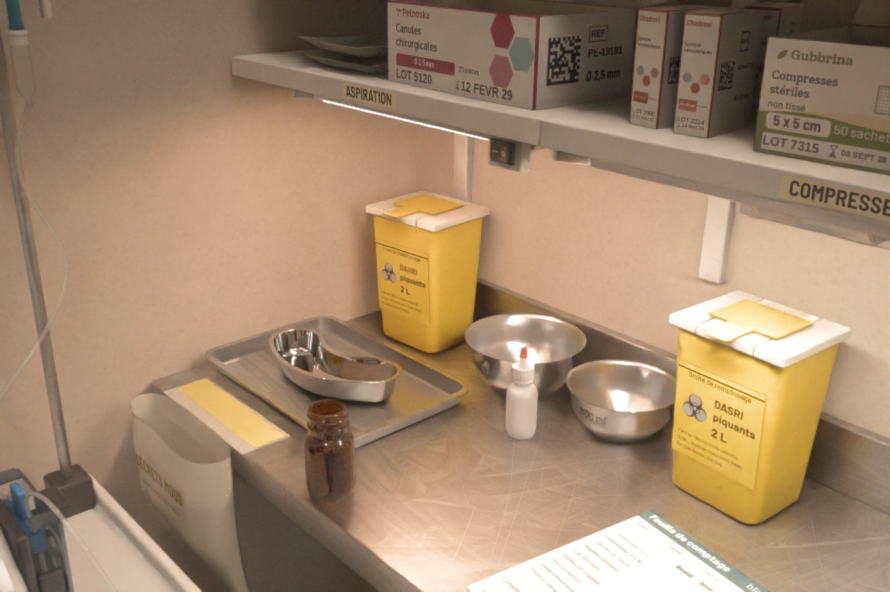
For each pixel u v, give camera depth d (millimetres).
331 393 1057
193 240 1103
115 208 1027
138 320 1085
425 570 788
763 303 876
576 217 1097
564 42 754
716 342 818
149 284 1081
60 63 944
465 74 808
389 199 1201
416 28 846
